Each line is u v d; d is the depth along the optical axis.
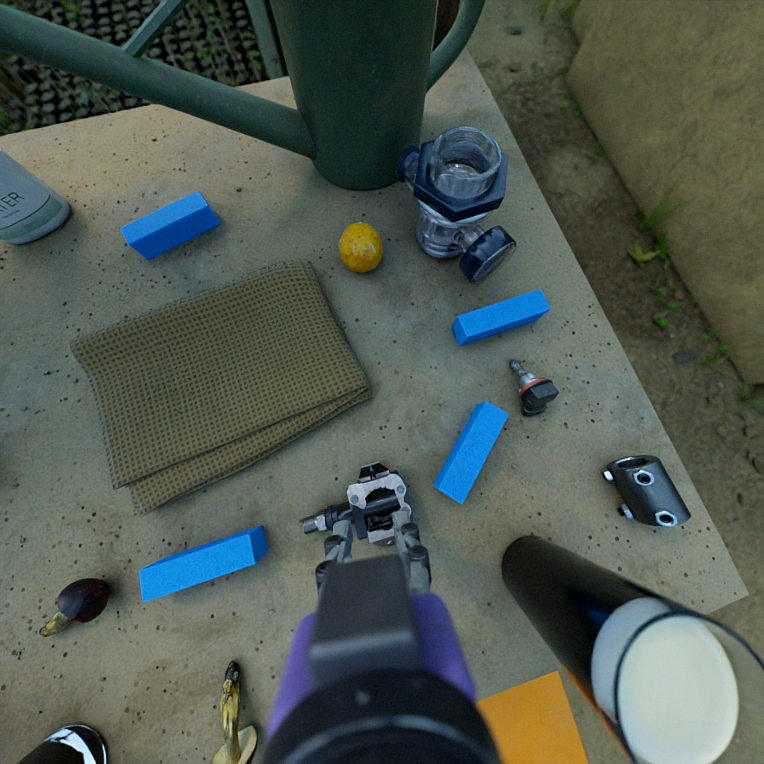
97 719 0.216
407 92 0.246
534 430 0.266
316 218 0.315
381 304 0.293
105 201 0.319
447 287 0.297
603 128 1.325
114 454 0.236
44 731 0.214
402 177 0.287
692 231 1.120
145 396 0.248
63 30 0.173
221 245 0.307
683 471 0.259
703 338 1.145
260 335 0.263
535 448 0.262
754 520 0.998
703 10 0.928
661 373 1.113
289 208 0.318
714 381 1.105
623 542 0.244
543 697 0.341
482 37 1.519
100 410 0.244
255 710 0.218
